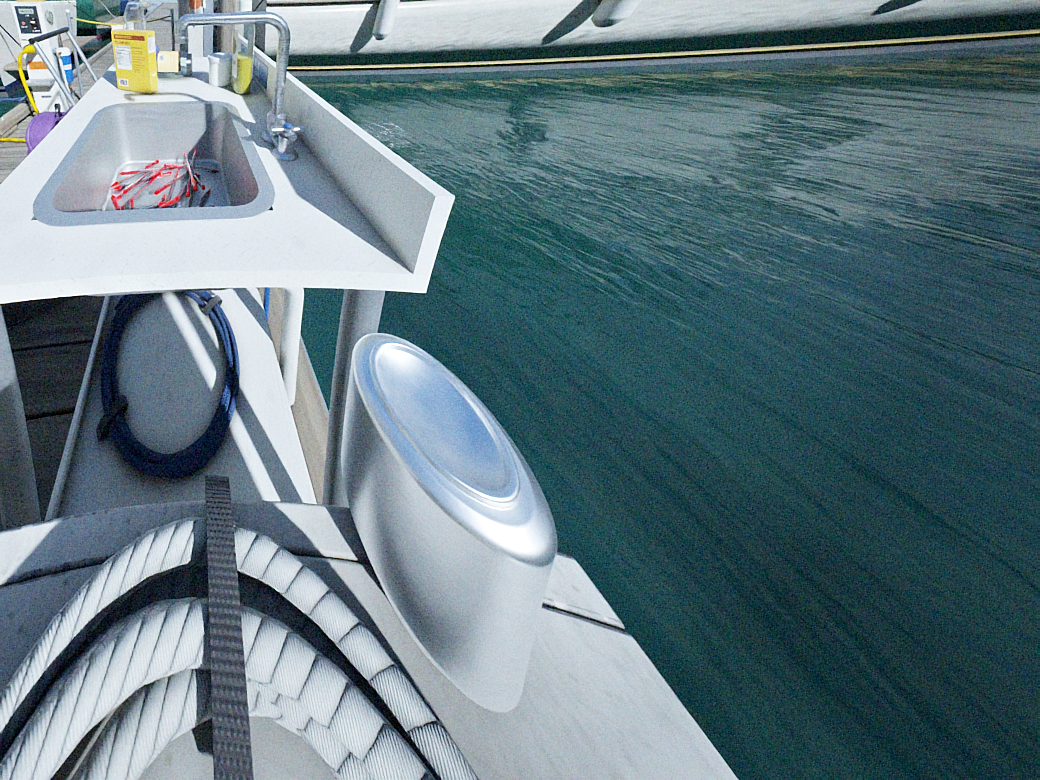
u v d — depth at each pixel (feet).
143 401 2.201
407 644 0.671
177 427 2.094
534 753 0.636
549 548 0.518
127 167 2.355
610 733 0.658
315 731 0.581
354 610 0.685
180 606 0.620
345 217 1.155
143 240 1.065
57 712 0.575
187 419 2.121
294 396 2.529
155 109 2.287
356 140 1.183
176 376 2.306
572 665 0.687
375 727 0.574
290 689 0.587
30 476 1.447
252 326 2.583
